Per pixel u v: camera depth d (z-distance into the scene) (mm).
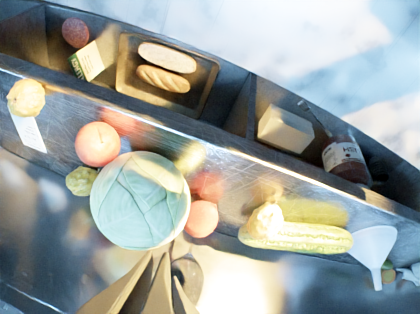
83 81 338
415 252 549
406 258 587
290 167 379
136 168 308
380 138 261
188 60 637
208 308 442
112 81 752
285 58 215
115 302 103
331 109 247
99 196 292
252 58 222
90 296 373
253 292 497
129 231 290
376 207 404
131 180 296
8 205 405
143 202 293
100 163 319
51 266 376
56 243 409
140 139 364
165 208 307
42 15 565
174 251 502
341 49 196
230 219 508
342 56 201
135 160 318
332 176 408
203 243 540
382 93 218
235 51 219
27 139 420
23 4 540
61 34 627
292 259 591
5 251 346
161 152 379
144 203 293
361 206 406
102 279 405
